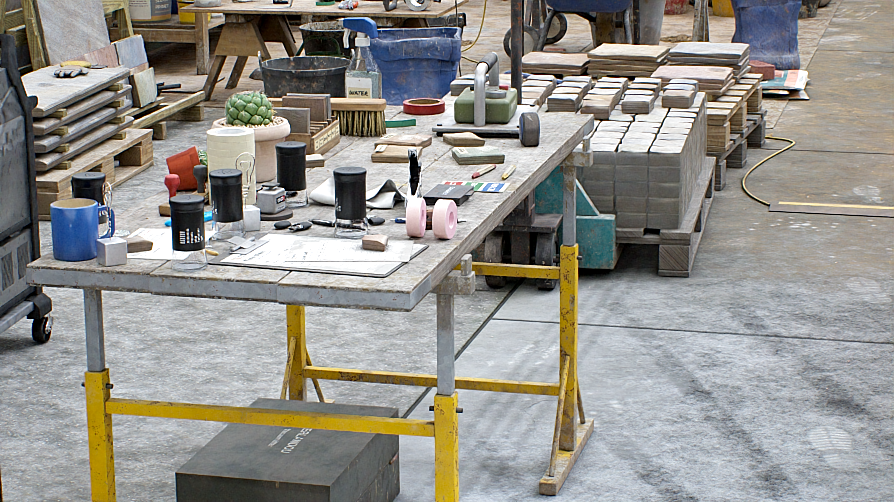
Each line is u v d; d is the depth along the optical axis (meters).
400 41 8.336
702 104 7.262
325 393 5.269
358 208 3.603
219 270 3.407
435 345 5.678
